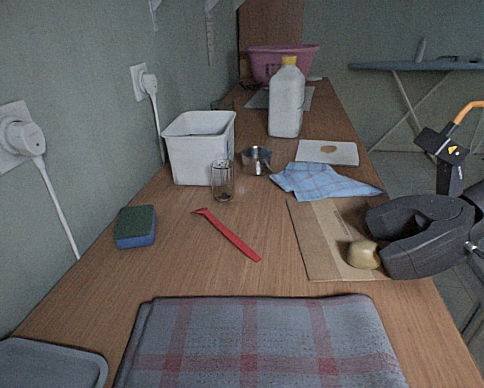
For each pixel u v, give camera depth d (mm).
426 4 2389
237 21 1875
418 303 401
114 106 626
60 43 471
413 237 382
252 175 745
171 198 664
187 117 810
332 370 313
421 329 368
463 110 341
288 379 307
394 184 2469
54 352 338
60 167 487
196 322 367
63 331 384
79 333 381
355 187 626
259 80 1726
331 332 349
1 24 375
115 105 629
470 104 337
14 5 390
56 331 385
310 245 505
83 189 546
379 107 2866
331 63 2736
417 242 375
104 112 594
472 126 2811
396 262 393
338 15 2531
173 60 917
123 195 683
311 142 909
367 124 2971
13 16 390
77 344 368
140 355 332
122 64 645
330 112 1206
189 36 1043
